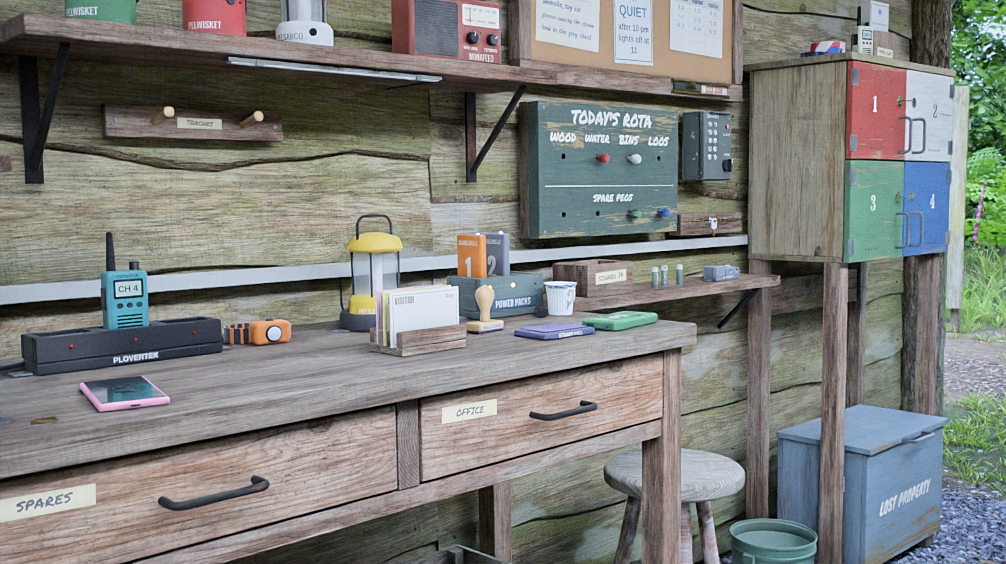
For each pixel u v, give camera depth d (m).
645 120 2.237
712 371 2.622
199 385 1.162
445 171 1.936
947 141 2.766
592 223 2.135
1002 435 3.920
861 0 3.054
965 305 7.727
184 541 1.055
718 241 2.531
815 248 2.475
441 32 1.715
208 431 1.044
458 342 1.413
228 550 1.097
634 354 1.536
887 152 2.516
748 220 2.614
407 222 1.879
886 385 3.347
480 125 1.993
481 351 1.385
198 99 1.573
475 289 1.730
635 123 2.213
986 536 2.880
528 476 2.163
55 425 0.966
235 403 1.065
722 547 2.727
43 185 1.422
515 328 1.617
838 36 2.979
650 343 1.563
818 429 2.684
